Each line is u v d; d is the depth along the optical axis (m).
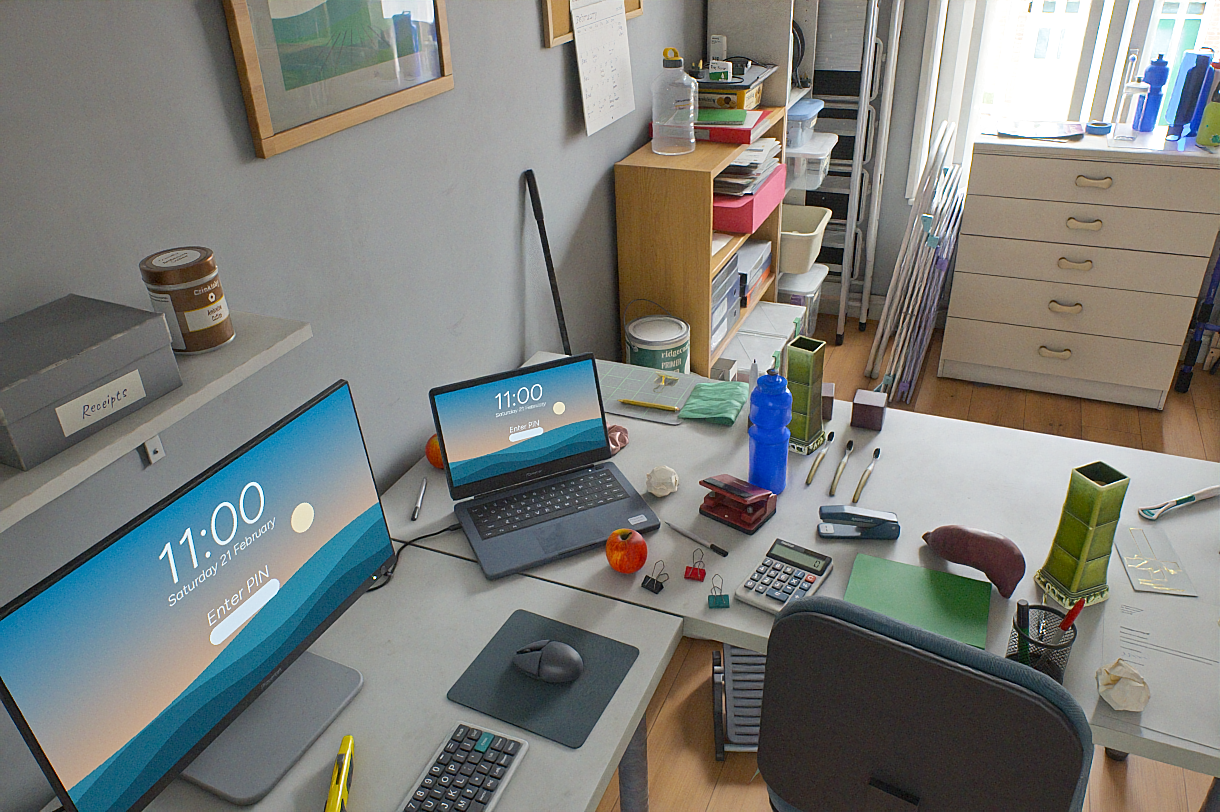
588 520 1.610
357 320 1.617
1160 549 1.505
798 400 1.760
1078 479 1.332
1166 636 1.338
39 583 0.907
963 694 1.058
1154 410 3.271
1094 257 3.080
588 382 1.729
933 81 3.524
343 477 1.278
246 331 1.168
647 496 1.692
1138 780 1.963
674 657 2.324
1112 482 1.341
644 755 1.484
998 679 1.031
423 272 1.779
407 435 1.822
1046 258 3.143
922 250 3.050
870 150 3.578
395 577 1.520
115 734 0.998
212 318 1.109
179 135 1.209
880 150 3.488
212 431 1.348
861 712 1.160
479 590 1.484
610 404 1.989
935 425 1.868
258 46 1.292
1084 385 3.319
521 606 1.448
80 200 1.095
